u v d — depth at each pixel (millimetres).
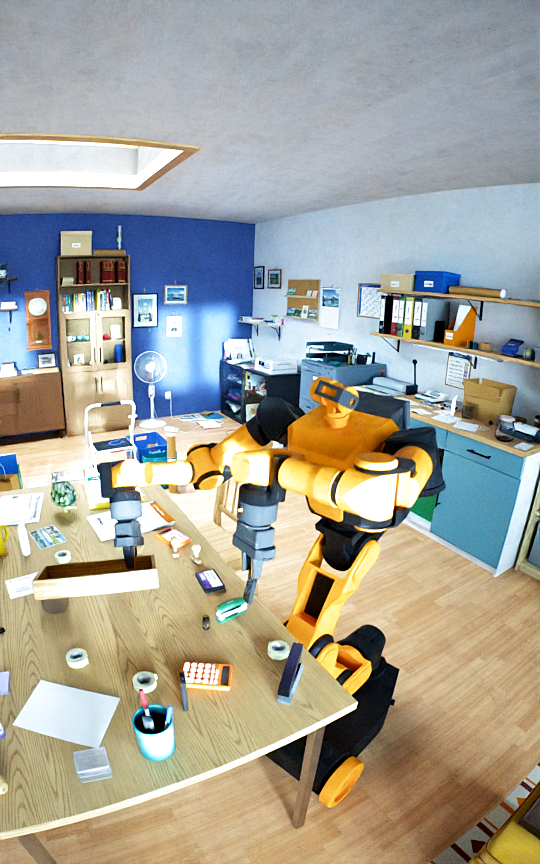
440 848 1047
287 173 3058
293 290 5069
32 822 578
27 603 1191
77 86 1487
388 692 1579
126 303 4910
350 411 1073
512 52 1054
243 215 4978
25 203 3699
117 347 5085
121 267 4727
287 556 2841
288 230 5010
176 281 5342
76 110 1743
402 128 1959
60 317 4469
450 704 1671
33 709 835
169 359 5600
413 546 2968
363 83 1504
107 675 972
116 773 718
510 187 2626
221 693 951
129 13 1002
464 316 3027
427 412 3056
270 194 3810
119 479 1173
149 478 1264
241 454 910
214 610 1246
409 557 2836
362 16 1018
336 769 1228
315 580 1333
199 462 1334
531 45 980
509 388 2886
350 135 2154
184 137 2268
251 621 1207
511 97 1384
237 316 5898
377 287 3947
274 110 1868
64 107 1688
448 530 2866
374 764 1412
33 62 1218
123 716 860
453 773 1335
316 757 1021
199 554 1526
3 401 4367
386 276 3515
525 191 2536
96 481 2015
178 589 1331
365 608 2344
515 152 1998
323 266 4573
